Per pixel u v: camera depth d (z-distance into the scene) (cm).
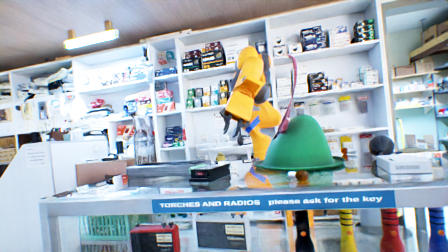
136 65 250.7
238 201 40.7
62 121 269.6
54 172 189.5
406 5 209.2
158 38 249.8
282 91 216.1
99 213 47.4
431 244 54.6
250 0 208.1
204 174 52.1
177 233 70.6
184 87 240.7
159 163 75.7
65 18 207.1
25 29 218.6
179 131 251.0
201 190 46.9
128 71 252.1
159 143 244.1
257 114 132.3
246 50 116.9
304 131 55.7
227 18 235.8
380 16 193.4
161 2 197.8
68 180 201.7
